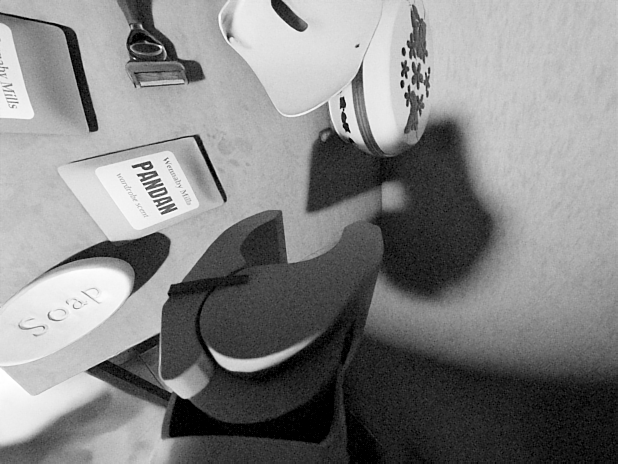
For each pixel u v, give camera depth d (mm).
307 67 203
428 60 217
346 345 113
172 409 64
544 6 195
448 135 306
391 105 193
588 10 177
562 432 323
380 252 105
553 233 255
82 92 140
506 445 416
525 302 305
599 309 245
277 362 62
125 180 155
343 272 88
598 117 197
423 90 221
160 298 201
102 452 233
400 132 211
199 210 201
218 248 101
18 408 180
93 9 133
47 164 136
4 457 177
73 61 133
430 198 361
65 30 127
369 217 405
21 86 113
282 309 72
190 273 86
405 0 174
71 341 145
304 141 272
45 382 156
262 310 71
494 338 360
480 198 304
